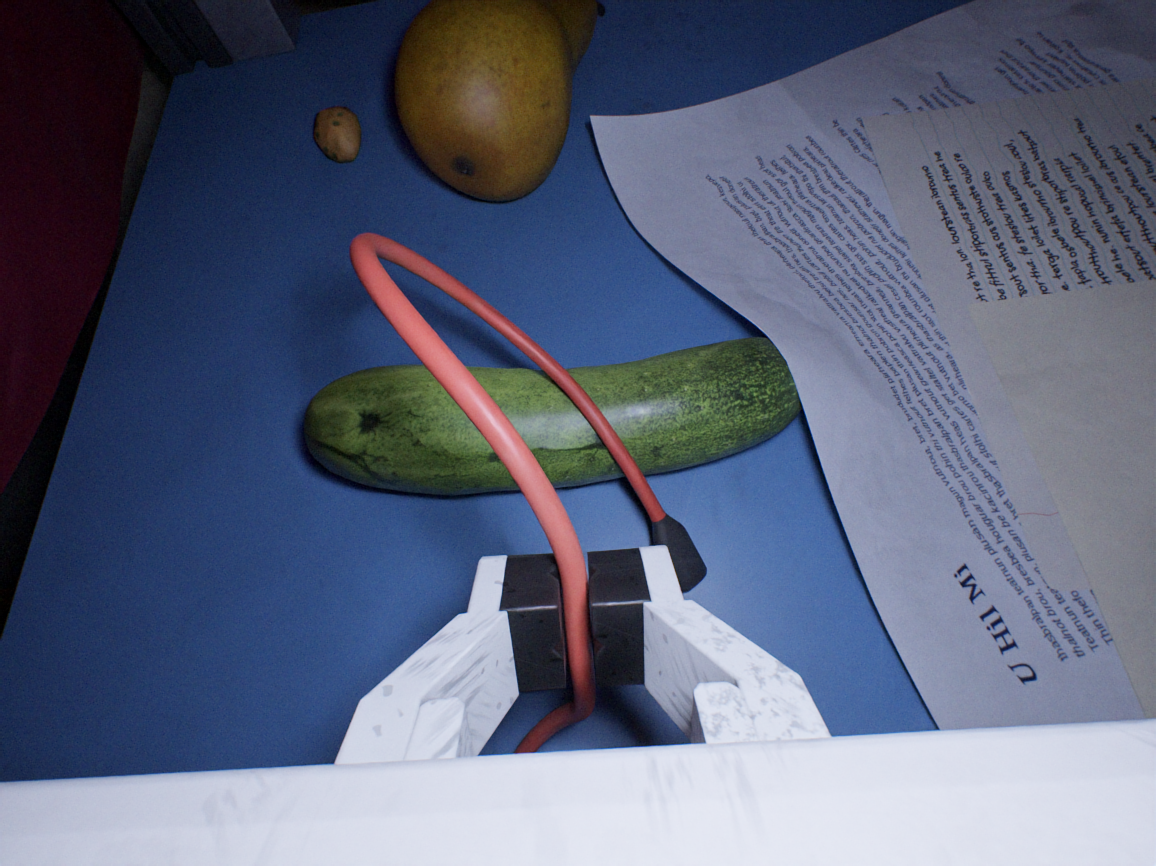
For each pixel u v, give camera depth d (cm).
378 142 28.2
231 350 24.2
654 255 23.4
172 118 31.2
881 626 16.9
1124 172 21.9
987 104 24.0
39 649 20.0
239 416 22.8
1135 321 19.4
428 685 7.0
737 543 18.4
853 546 16.3
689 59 27.8
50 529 21.9
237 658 19.0
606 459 17.0
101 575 20.8
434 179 26.7
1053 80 24.2
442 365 8.3
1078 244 20.9
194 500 21.6
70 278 25.3
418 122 20.5
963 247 21.5
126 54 32.3
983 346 19.8
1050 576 16.7
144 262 27.0
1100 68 24.2
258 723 18.1
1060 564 16.8
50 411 96.6
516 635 8.6
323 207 26.9
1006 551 17.1
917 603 16.3
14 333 22.9
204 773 5.4
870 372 18.8
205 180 28.8
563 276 23.5
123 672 19.3
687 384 16.4
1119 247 20.7
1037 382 19.0
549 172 23.8
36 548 21.6
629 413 16.4
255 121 30.1
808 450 19.3
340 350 23.5
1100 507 17.3
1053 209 21.6
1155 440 17.8
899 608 16.2
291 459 21.7
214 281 25.9
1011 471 18.0
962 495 17.7
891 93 25.0
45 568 21.2
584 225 24.5
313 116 29.7
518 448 8.4
